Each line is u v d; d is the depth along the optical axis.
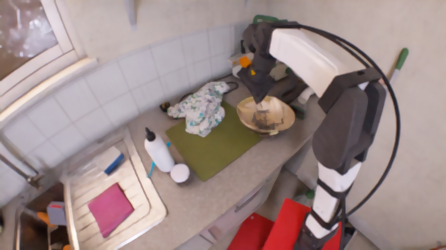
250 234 1.118
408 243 0.626
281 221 0.456
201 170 0.523
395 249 0.728
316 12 0.633
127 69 0.584
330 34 0.226
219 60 0.878
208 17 0.680
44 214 0.438
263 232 1.122
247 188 0.478
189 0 0.573
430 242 0.470
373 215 0.866
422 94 0.406
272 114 0.683
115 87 0.590
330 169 0.210
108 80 0.552
